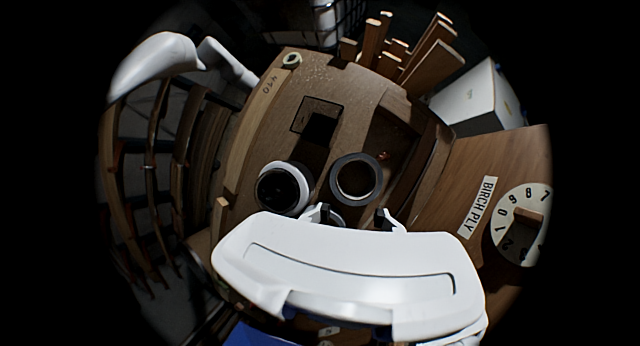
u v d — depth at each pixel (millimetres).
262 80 267
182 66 77
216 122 1047
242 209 320
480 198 97
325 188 272
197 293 1083
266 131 280
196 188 1158
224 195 329
